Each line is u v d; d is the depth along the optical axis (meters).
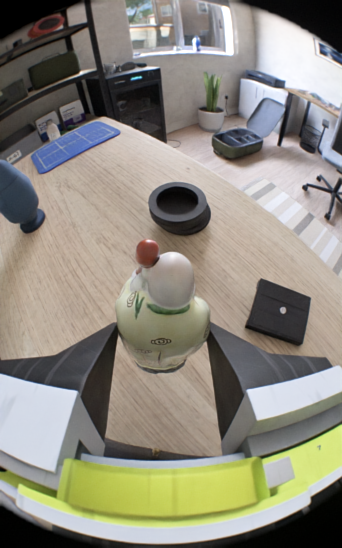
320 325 0.179
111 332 0.099
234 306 0.199
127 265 0.229
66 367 0.064
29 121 1.068
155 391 0.170
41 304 0.215
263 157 1.679
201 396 0.164
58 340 0.196
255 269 0.215
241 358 0.071
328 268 0.207
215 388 0.085
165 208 0.247
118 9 0.467
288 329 0.172
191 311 0.081
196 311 0.082
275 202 1.396
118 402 0.166
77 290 0.220
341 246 1.189
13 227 0.277
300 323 0.174
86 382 0.059
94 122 0.416
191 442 0.144
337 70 0.651
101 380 0.075
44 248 0.250
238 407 0.055
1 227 0.281
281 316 0.180
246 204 0.257
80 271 0.230
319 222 1.295
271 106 1.433
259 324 0.178
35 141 0.959
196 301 0.085
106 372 0.084
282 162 1.645
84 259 0.237
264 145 1.788
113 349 0.100
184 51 1.209
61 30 0.359
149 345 0.085
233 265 0.219
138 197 0.275
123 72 0.957
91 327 0.200
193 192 0.237
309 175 1.559
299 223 1.298
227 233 0.238
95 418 0.061
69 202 0.284
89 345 0.083
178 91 1.586
